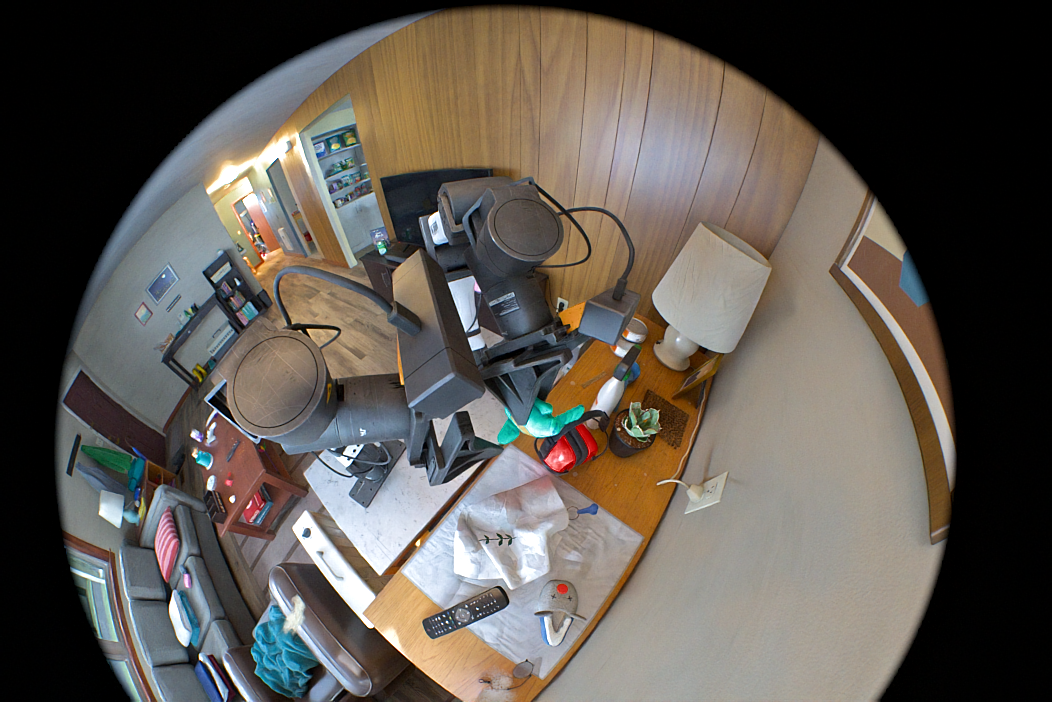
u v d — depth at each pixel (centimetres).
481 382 12.3
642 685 22.3
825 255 14.7
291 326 13.8
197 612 64.0
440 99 47.3
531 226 14.1
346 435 17.4
